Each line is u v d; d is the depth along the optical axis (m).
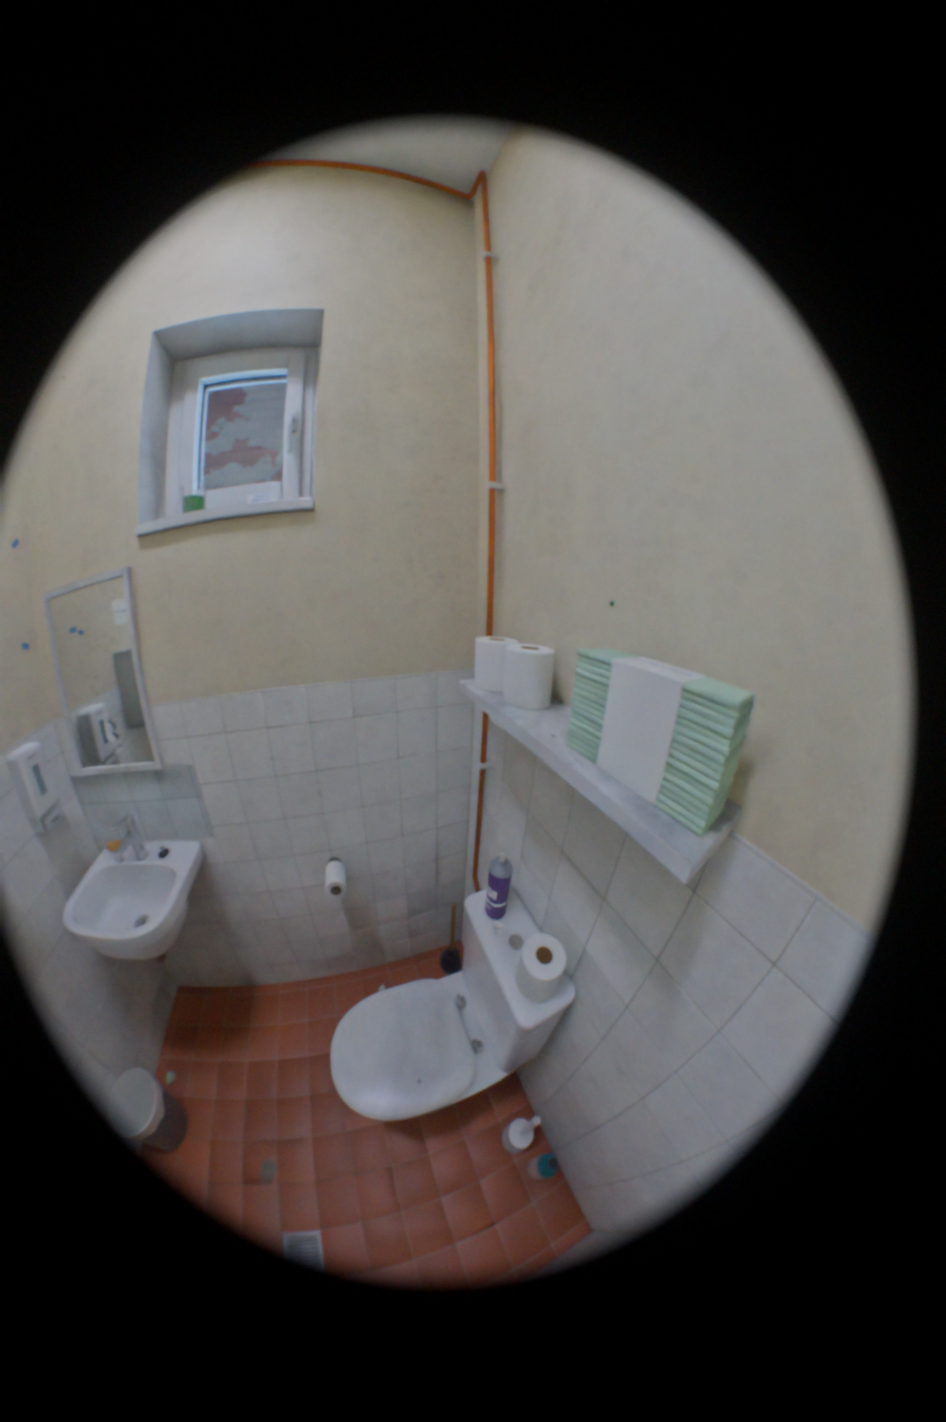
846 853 0.115
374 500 0.775
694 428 0.243
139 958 0.475
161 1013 0.712
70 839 0.514
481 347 0.707
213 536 0.636
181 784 0.751
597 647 0.494
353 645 0.866
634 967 0.393
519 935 0.673
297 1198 0.363
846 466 0.085
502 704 0.588
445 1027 0.705
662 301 0.206
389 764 1.004
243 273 0.406
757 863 0.218
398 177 0.385
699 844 0.214
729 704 0.192
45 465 0.307
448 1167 0.527
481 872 1.092
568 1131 0.485
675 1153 0.191
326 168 0.313
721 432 0.210
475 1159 0.548
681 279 0.165
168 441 0.595
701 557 0.282
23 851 0.305
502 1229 0.331
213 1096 0.563
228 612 0.707
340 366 0.622
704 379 0.205
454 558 0.904
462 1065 0.604
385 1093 0.527
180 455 0.614
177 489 0.637
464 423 0.791
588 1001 0.499
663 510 0.323
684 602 0.318
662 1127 0.239
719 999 0.229
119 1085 0.319
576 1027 0.527
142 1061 0.486
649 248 0.177
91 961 0.457
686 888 0.316
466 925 0.794
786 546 0.173
